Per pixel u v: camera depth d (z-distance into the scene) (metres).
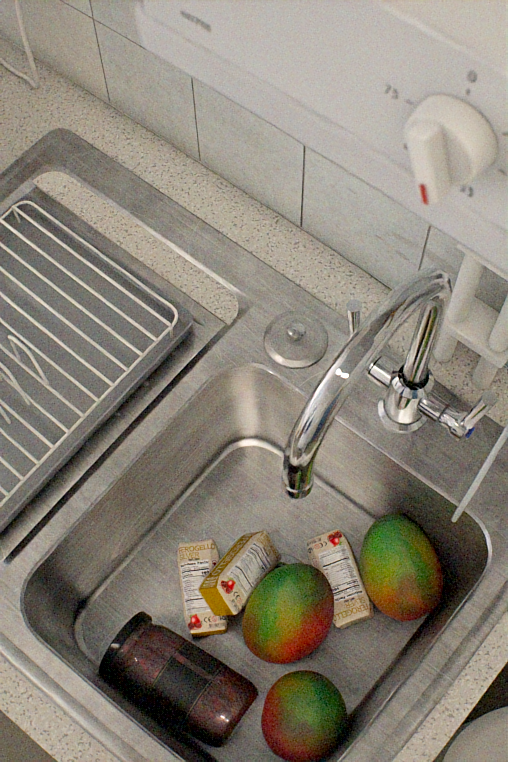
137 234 1.071
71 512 0.917
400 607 0.977
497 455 0.955
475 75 0.312
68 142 1.129
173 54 0.458
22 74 1.176
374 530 1.000
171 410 0.970
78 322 1.015
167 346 1.004
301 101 0.393
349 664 1.019
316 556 1.036
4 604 0.871
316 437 0.662
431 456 0.953
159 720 0.977
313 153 0.945
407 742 0.823
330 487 1.113
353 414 0.973
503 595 0.886
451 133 0.323
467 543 0.968
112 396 0.976
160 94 1.058
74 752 0.809
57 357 0.995
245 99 0.447
